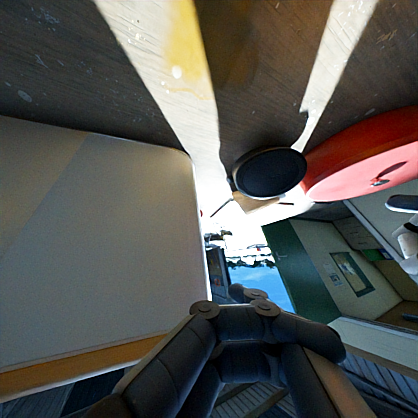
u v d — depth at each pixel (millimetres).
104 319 88
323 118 190
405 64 139
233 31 111
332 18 108
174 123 182
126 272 106
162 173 180
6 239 96
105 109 160
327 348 51
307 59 130
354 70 141
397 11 107
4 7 94
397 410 2651
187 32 110
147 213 140
